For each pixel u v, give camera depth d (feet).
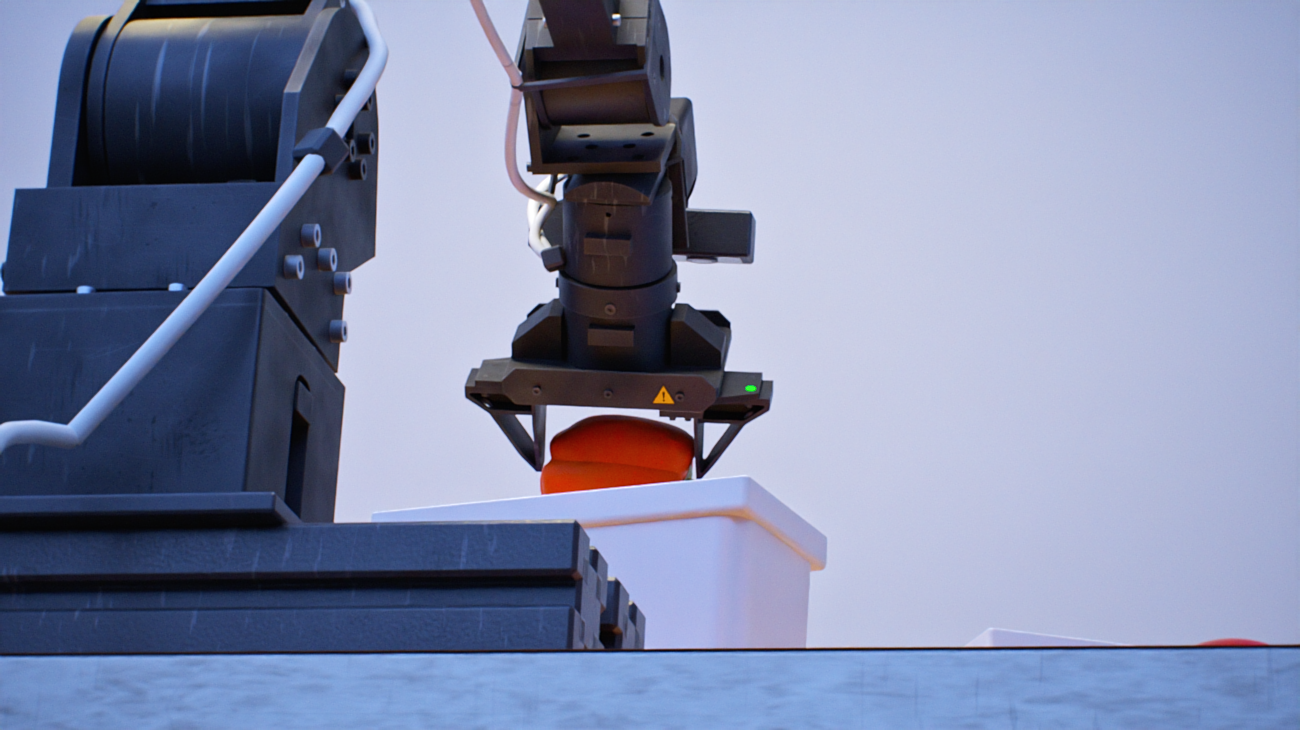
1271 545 6.848
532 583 2.891
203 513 2.924
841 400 7.152
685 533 4.005
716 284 7.310
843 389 7.160
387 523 2.916
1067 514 6.959
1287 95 7.206
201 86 3.266
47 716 2.868
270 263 3.090
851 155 7.359
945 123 7.343
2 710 2.878
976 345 7.137
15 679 2.886
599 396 5.553
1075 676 2.701
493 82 7.605
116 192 3.145
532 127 5.437
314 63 3.227
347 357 7.423
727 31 7.534
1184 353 7.037
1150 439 6.983
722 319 5.778
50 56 7.867
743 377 5.686
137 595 2.961
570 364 5.636
